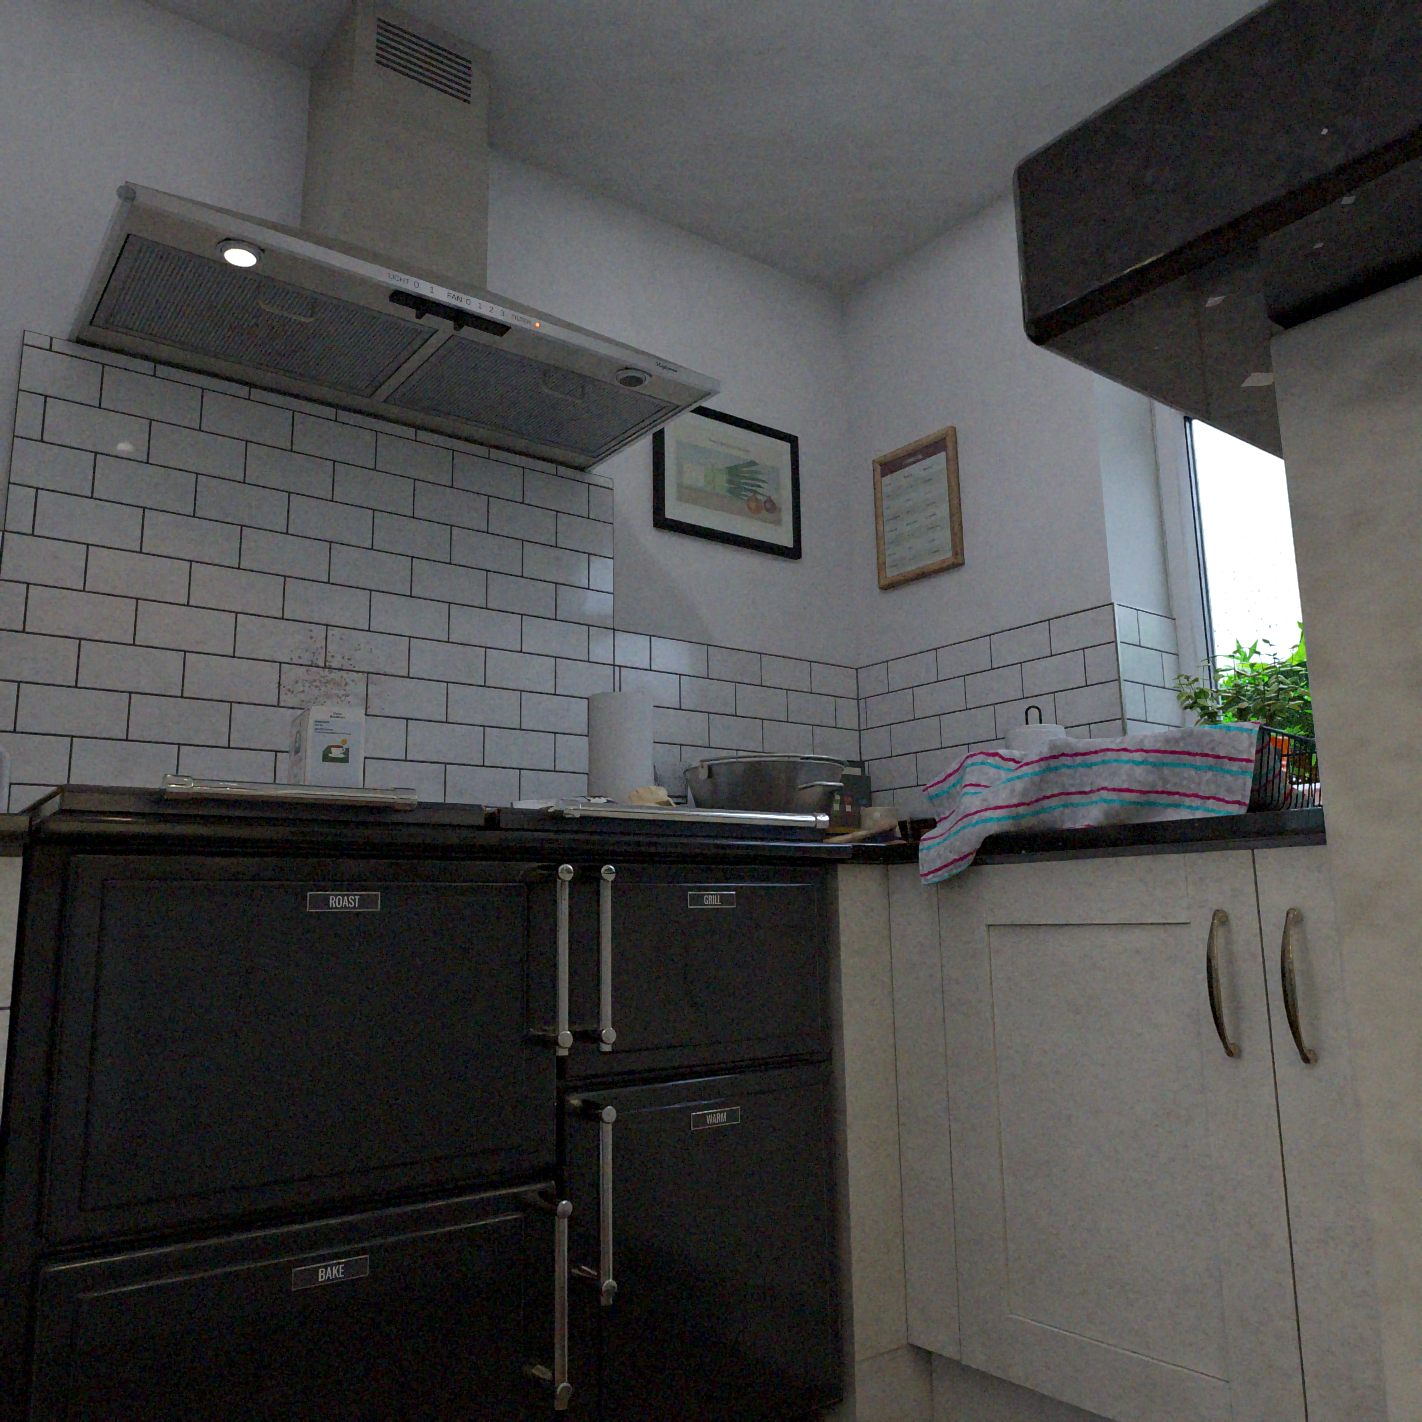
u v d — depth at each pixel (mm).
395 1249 1263
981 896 1700
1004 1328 1596
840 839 1919
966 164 2467
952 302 2677
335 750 1473
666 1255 1471
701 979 1570
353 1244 1239
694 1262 1495
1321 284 150
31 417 1770
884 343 2849
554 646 2287
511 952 1404
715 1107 1552
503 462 2282
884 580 2747
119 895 1150
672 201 2580
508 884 1416
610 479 2435
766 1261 1565
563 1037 1369
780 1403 1553
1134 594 2314
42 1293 1068
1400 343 146
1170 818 1588
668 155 2423
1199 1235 1394
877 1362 1692
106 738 1768
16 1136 1103
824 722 2710
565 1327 1317
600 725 1906
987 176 2509
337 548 2042
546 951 1442
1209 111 143
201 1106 1167
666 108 2281
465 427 2183
